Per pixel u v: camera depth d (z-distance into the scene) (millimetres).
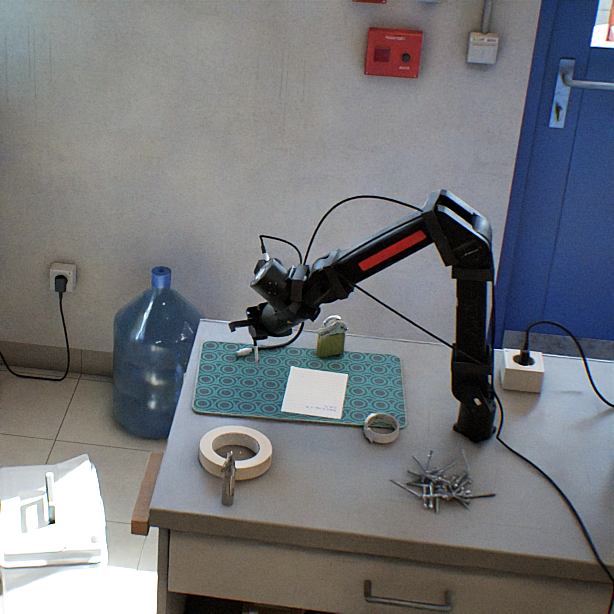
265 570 2223
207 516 2164
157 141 3842
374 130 3716
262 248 2429
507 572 2141
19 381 4216
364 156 3757
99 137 3867
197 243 3974
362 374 2524
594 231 3911
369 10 3562
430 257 3867
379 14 3563
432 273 3890
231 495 2177
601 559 2086
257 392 2465
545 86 3735
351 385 2491
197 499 2198
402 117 3685
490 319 4078
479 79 3599
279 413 2408
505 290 4025
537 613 2169
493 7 3503
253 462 2246
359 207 3832
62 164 3928
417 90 3642
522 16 3501
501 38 3538
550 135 3799
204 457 2262
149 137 3841
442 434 2367
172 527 2186
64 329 4123
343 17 3583
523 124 3776
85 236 4027
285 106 3728
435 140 3700
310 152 3779
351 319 4005
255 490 2221
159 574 2289
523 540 2122
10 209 4027
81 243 4040
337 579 2206
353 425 2384
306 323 4038
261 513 2169
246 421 2392
